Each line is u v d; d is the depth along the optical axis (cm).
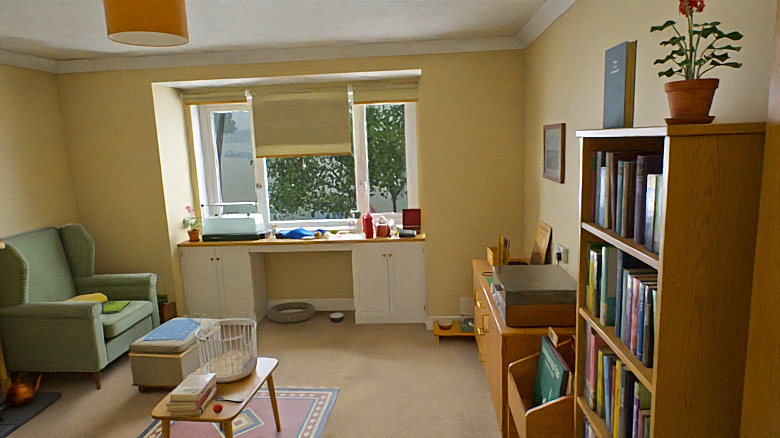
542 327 222.7
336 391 311.3
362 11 274.1
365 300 420.4
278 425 269.1
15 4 236.4
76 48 341.8
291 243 413.7
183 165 436.9
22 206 356.1
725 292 100.7
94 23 277.1
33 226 365.6
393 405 293.0
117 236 413.1
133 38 204.4
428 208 390.3
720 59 111.8
